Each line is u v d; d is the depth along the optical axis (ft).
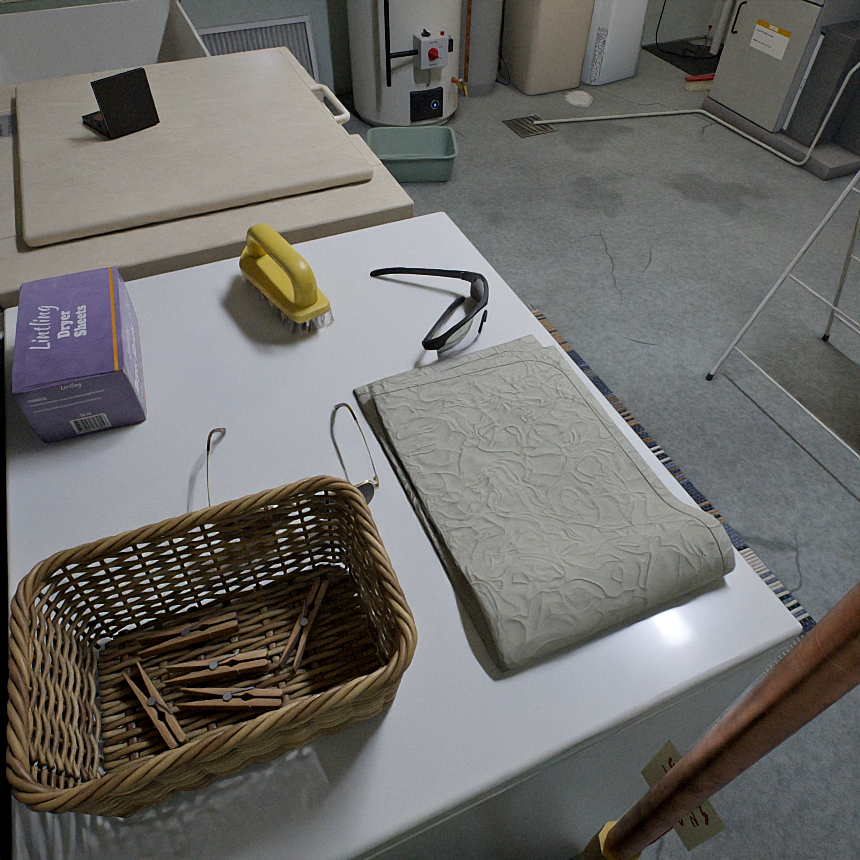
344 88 11.298
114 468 2.019
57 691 1.384
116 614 1.616
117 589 1.559
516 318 2.526
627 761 2.024
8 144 3.456
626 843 1.476
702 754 1.054
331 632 1.647
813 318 7.326
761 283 7.757
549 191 9.159
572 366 2.347
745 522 5.498
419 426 2.101
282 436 2.113
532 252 8.147
